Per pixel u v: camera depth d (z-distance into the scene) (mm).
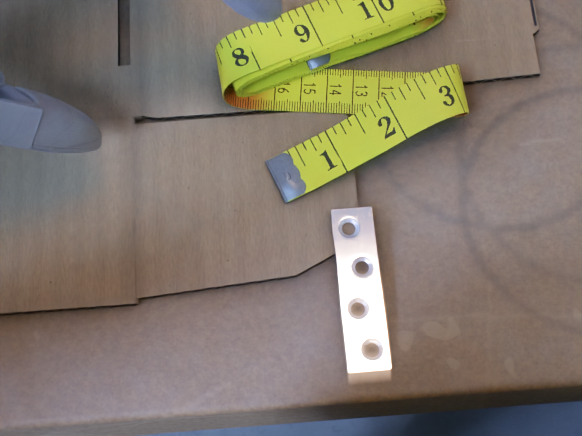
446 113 373
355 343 355
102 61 399
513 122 390
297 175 377
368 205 378
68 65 399
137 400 351
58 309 362
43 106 329
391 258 370
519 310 361
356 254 366
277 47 382
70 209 376
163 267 366
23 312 362
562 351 355
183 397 351
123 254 369
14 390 353
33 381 354
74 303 362
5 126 319
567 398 371
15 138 323
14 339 360
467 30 402
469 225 374
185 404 350
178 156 383
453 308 362
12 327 362
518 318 360
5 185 380
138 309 364
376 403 354
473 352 356
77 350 358
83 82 396
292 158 380
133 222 374
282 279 367
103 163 383
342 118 388
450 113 373
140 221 374
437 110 373
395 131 374
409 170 383
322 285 366
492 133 388
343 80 394
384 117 376
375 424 1243
